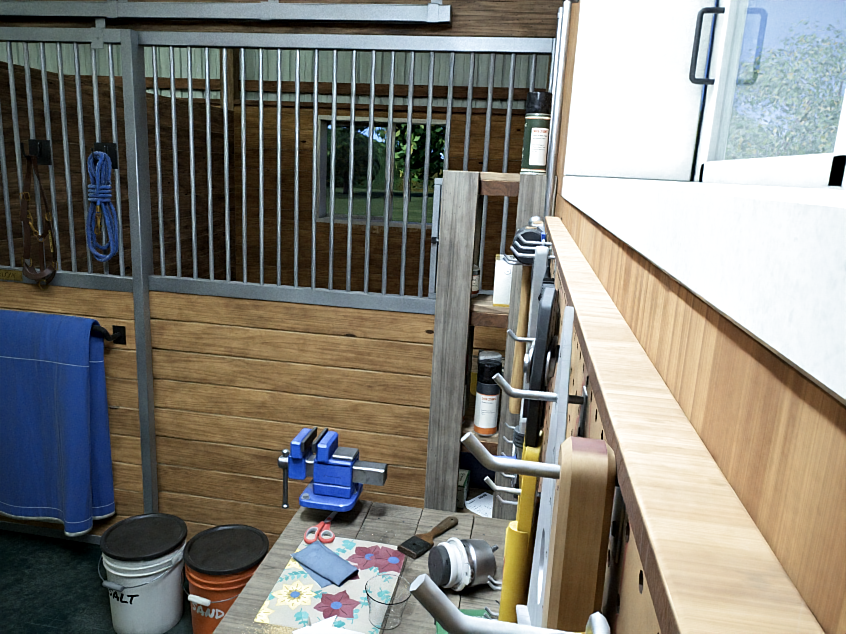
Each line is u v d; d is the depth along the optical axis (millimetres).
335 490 1644
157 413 2885
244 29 2454
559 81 1330
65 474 2688
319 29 2406
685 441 211
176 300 2750
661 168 1153
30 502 2814
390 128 2452
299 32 2421
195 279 2726
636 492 177
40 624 2522
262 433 2814
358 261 6386
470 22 2310
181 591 2563
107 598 2687
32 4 2503
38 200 2699
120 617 2451
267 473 2854
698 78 1080
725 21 1042
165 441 2910
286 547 1552
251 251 6559
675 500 172
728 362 198
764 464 164
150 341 2775
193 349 2787
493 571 1411
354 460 1647
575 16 1395
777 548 152
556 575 213
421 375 2637
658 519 162
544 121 1607
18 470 2782
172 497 2968
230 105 6276
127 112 2532
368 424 2719
